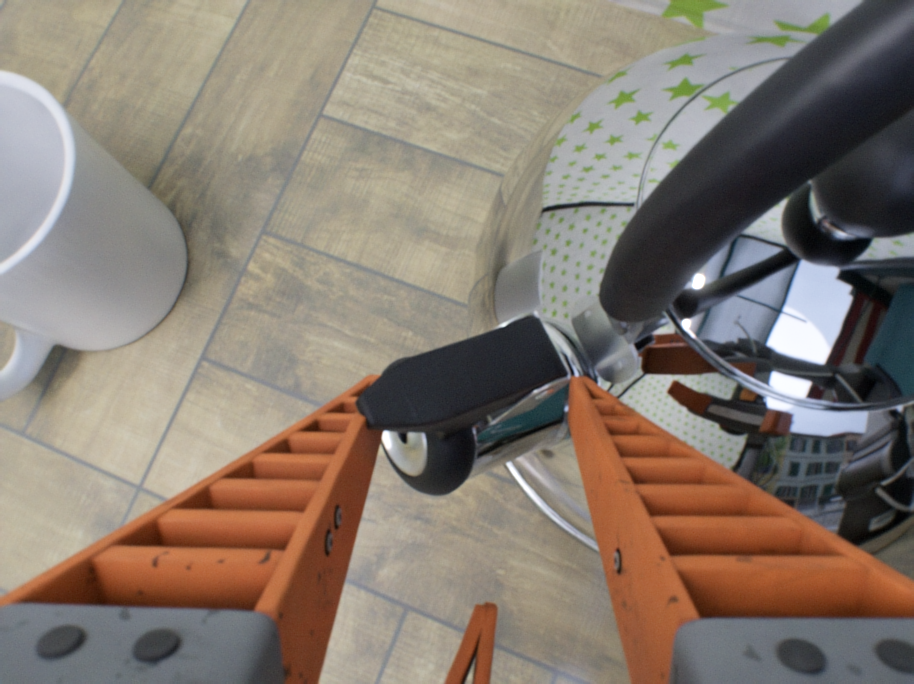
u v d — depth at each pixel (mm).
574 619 279
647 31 336
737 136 93
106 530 298
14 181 297
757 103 91
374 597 285
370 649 281
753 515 104
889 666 67
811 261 165
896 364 164
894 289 163
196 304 319
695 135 181
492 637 124
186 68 348
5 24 361
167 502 101
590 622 278
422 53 341
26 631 72
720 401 173
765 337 167
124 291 282
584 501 214
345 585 287
